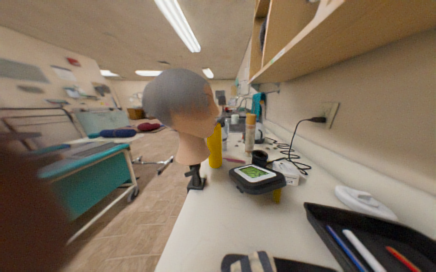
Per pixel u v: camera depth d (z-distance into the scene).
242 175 0.327
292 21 0.420
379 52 0.343
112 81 6.071
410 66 0.302
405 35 0.295
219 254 0.218
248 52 2.139
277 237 0.241
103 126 3.067
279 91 0.824
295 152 0.584
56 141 2.664
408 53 0.307
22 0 1.726
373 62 0.349
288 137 0.679
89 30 2.019
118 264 0.819
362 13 0.192
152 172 1.616
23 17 2.048
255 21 0.652
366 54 0.364
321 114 0.471
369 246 0.251
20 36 2.480
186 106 0.221
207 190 0.346
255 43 0.681
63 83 2.757
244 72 2.611
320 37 0.233
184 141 0.282
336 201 0.327
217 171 0.434
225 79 5.560
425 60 0.289
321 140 0.477
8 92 2.327
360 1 0.170
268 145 0.670
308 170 0.443
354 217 0.268
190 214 0.280
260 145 0.671
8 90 2.328
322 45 0.267
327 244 0.232
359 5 0.176
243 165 0.471
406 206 0.297
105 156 0.913
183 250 0.225
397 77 0.313
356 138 0.370
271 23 0.424
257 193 0.251
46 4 1.690
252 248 0.225
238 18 1.521
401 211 0.304
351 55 0.359
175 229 0.254
